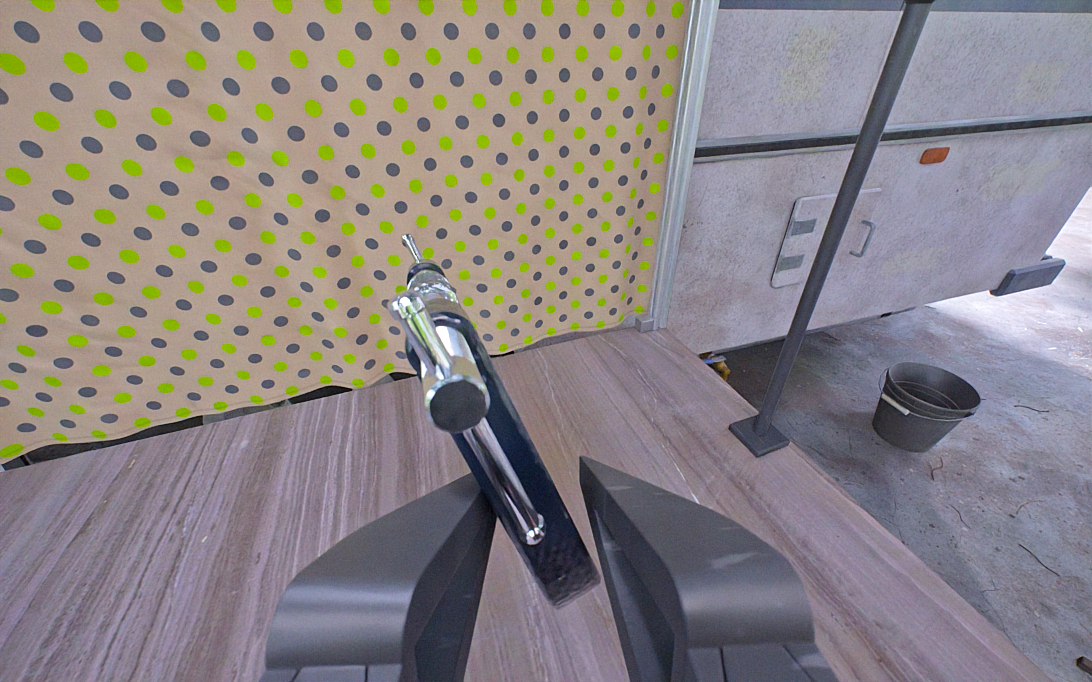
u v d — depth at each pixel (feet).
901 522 4.176
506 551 1.617
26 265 1.661
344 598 0.203
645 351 2.667
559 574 0.373
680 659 0.208
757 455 1.961
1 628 1.419
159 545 1.652
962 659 1.319
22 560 1.609
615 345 2.724
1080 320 7.157
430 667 0.283
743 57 2.785
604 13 1.920
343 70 1.677
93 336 1.870
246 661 1.335
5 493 1.855
